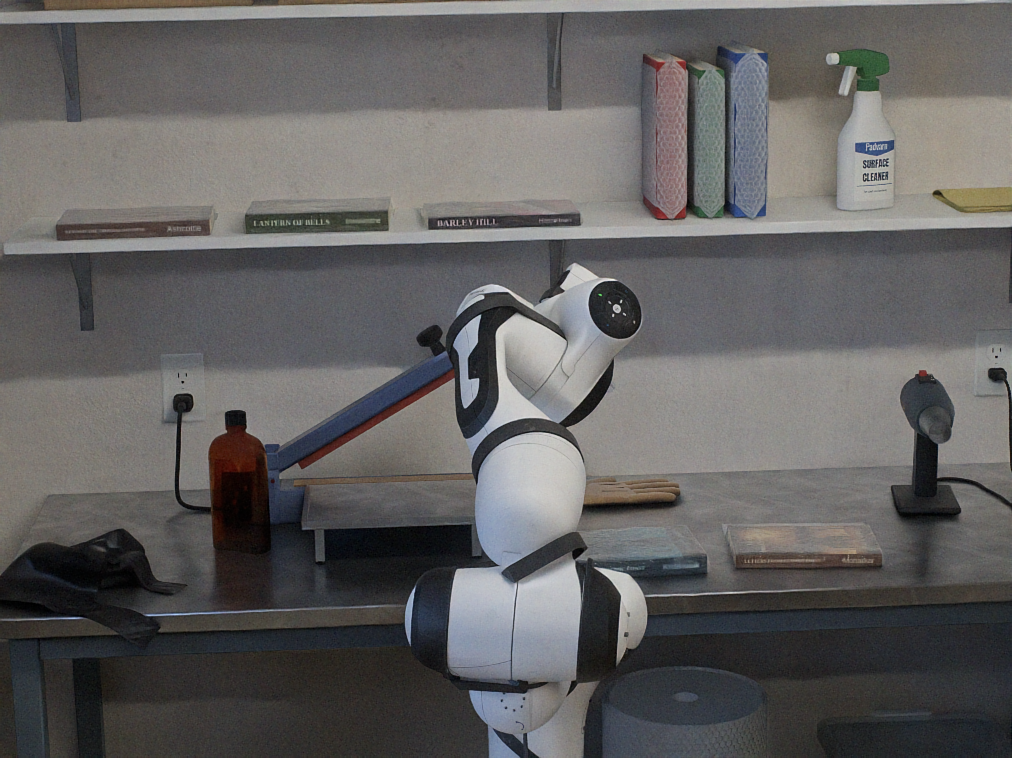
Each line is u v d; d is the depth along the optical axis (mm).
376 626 2943
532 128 3399
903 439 3556
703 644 3618
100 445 3473
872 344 3515
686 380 3510
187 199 3390
